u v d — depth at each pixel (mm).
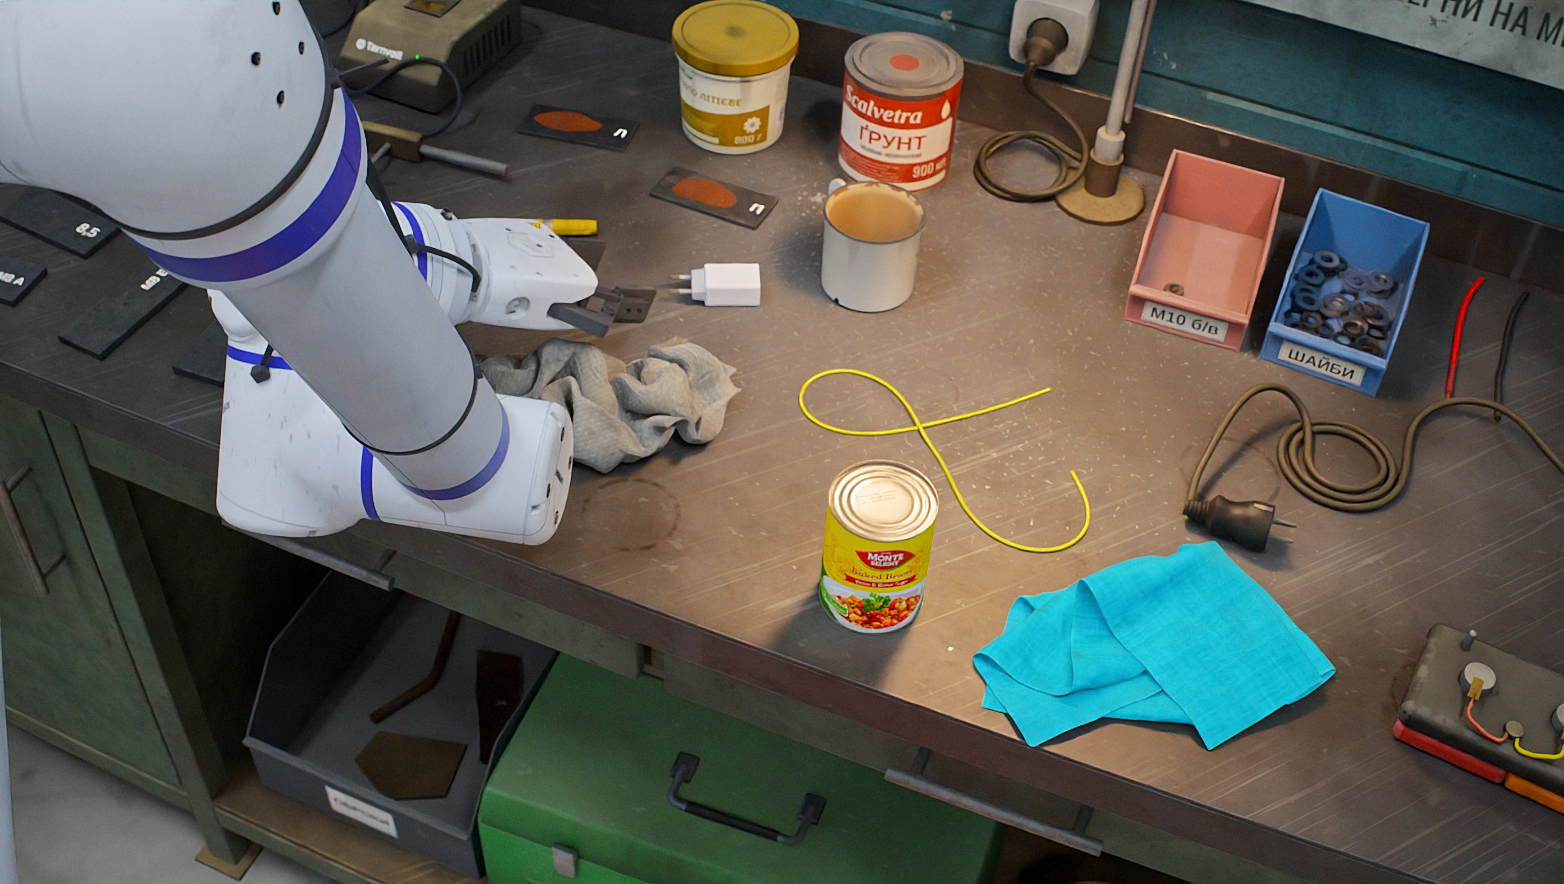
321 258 722
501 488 1090
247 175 611
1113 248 1509
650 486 1269
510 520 1101
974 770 1242
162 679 1724
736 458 1295
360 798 1826
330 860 1858
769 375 1365
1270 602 1198
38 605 1739
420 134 1544
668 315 1413
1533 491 1306
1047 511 1268
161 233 631
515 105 1633
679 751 1723
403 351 850
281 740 1927
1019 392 1363
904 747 1258
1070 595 1180
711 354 1327
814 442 1311
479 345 1376
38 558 1662
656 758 1715
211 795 1889
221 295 1105
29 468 1539
